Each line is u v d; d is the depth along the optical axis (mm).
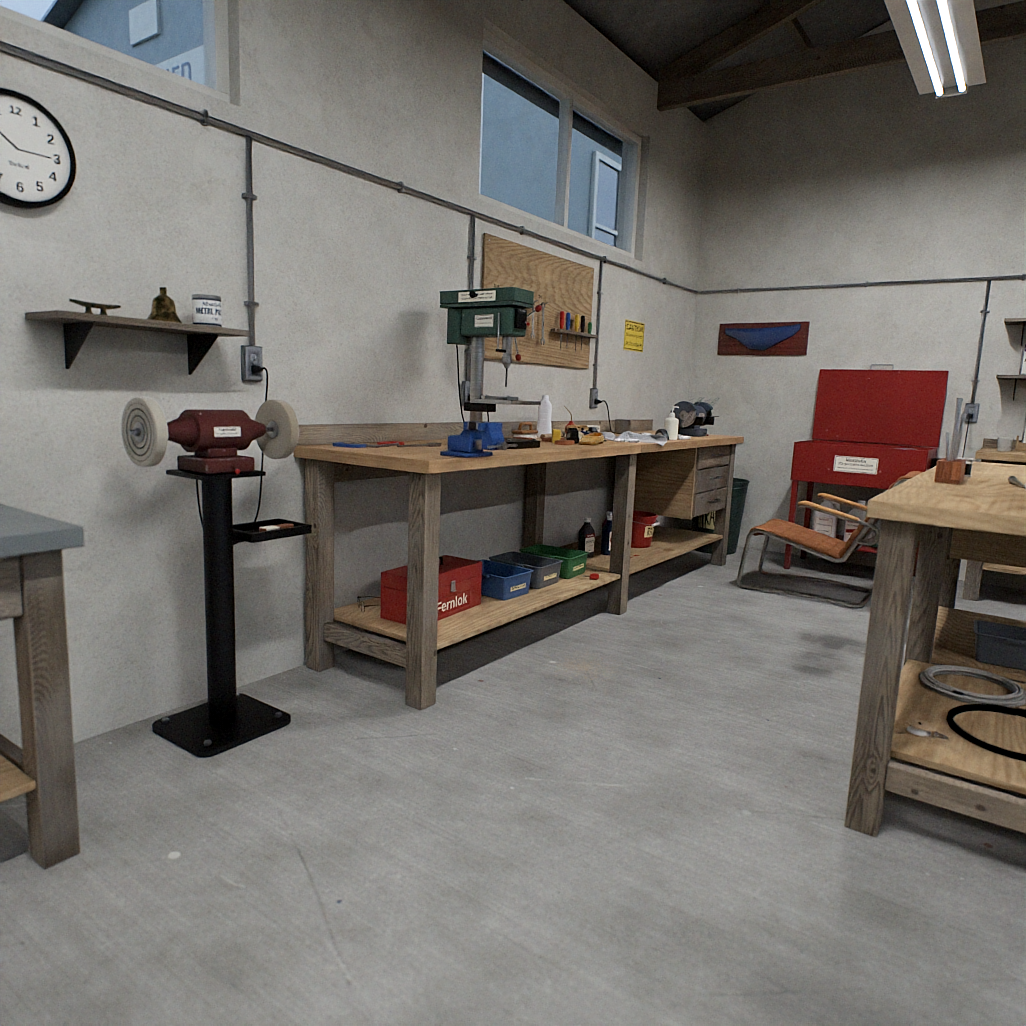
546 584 3498
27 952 1447
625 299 4848
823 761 2349
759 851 1865
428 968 1446
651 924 1591
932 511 1757
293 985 1392
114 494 2289
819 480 4861
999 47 4522
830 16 4686
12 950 1451
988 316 4700
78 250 2120
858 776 1950
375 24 2892
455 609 3019
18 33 1938
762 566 5122
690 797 2106
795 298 5368
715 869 1786
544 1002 1376
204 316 2316
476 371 3207
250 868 1723
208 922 1546
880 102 4923
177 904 1596
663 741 2444
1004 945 1569
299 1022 1312
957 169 4713
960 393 4833
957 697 2318
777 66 4412
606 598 4154
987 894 1733
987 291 4670
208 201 2421
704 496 4665
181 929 1523
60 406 2132
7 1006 1322
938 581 2611
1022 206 4539
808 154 5215
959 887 1754
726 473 4950
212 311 2324
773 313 5469
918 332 4936
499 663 3091
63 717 1682
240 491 2654
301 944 1495
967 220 4711
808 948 1538
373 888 1671
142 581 2397
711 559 5110
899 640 1857
